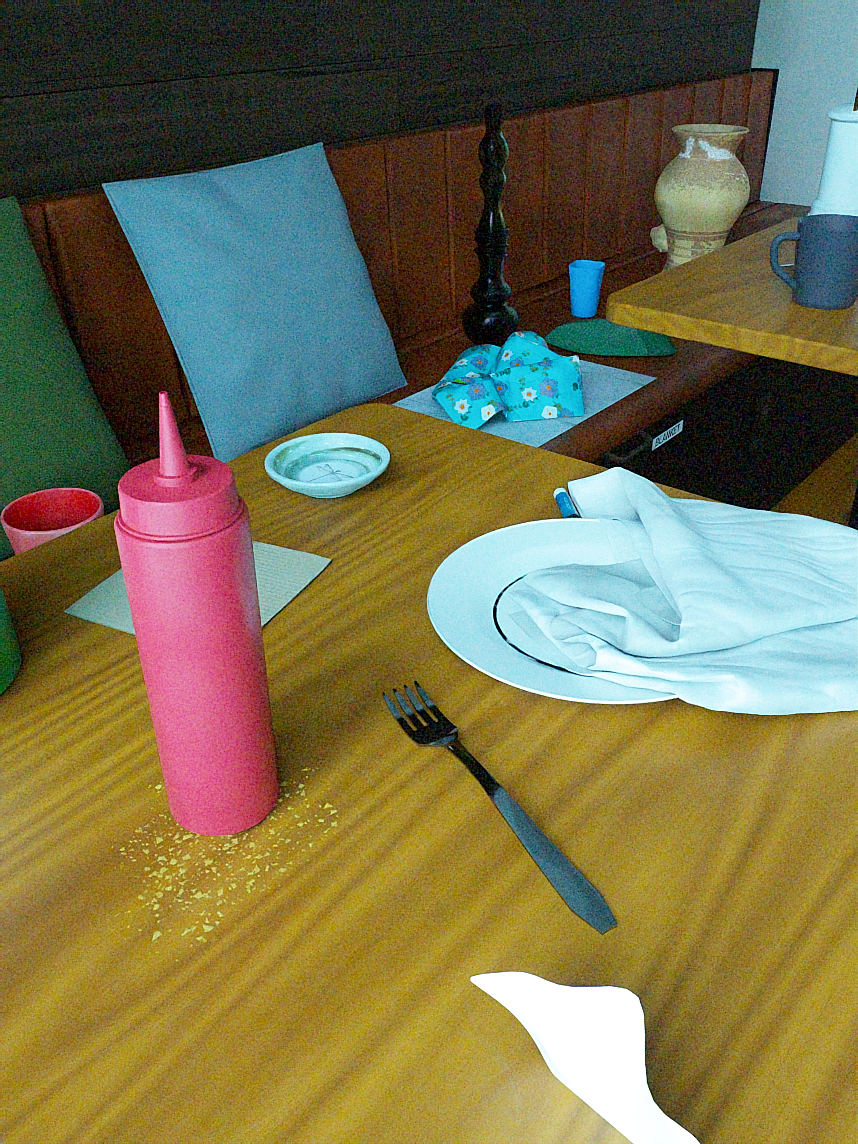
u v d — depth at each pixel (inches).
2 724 20.68
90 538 27.53
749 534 25.42
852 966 15.34
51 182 52.25
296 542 27.13
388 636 23.20
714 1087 13.71
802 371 84.60
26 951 15.83
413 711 20.82
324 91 64.41
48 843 17.80
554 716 20.61
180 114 56.84
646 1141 12.89
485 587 24.23
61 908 16.55
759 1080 13.79
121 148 54.70
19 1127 13.40
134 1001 15.02
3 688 21.33
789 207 110.19
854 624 22.94
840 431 99.98
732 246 55.23
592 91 87.74
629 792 18.66
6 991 15.21
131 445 57.16
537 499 29.11
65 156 52.38
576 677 20.84
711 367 67.52
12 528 40.40
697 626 20.55
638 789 18.73
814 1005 14.77
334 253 57.70
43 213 49.24
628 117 87.77
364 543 27.02
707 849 17.42
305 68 62.62
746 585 22.51
